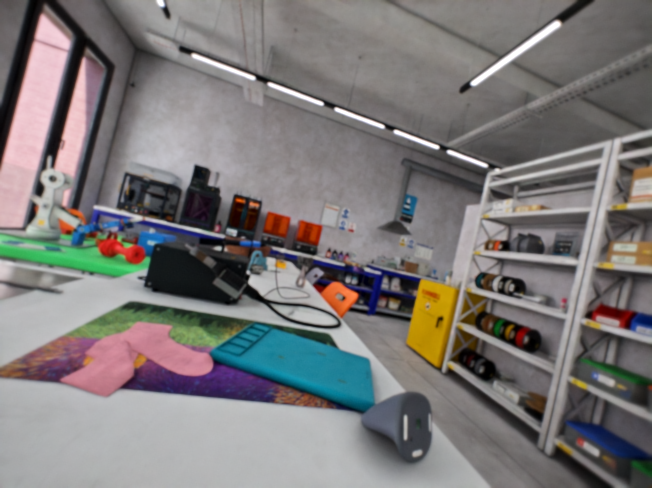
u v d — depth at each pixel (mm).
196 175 4149
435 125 4332
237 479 249
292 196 4870
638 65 2068
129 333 459
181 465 249
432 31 2576
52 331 418
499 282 2356
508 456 1577
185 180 4451
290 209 4871
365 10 2414
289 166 4836
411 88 3582
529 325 2355
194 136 4456
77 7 3015
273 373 422
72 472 220
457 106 3721
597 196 1743
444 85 3374
